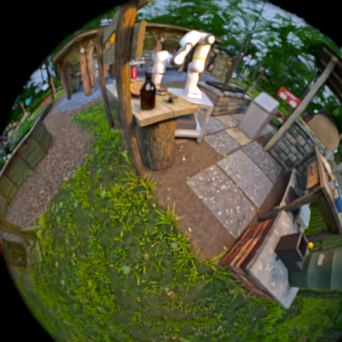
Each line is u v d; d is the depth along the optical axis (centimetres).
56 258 40.6
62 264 41.9
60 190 67.6
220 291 74.0
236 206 112.0
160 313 55.2
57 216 57.3
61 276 35.3
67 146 88.6
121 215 82.2
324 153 71.9
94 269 55.7
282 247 48.4
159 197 97.4
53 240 46.0
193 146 133.5
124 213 80.5
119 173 96.5
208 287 74.1
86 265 52.1
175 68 510.8
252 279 54.5
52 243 43.5
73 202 70.4
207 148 137.8
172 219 89.9
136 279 64.3
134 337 34.5
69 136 95.5
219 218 102.2
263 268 47.4
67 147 88.1
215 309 65.3
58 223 55.2
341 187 59.0
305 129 104.0
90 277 50.8
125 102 35.5
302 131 111.2
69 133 97.5
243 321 60.3
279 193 139.8
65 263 44.3
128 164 102.9
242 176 131.9
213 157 133.2
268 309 68.1
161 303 60.0
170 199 98.9
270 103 118.3
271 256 51.3
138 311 51.2
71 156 86.1
